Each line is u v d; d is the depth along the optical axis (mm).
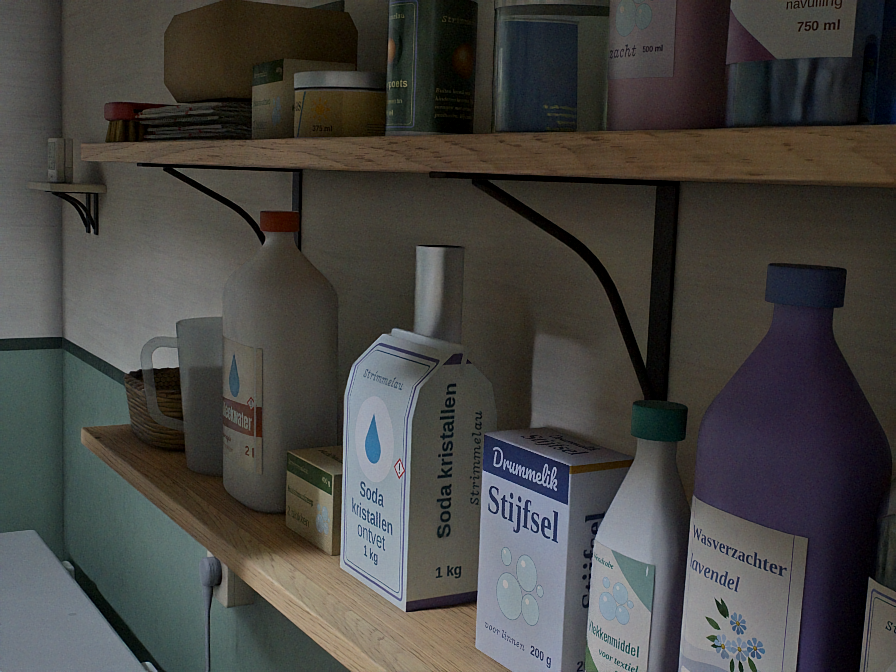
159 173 1952
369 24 1291
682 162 510
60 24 2502
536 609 746
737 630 585
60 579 2165
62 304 2575
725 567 592
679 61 606
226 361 1149
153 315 2006
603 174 558
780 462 561
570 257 992
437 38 832
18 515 2587
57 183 2211
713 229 845
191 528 1095
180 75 1223
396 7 841
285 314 1081
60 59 2510
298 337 1089
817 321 574
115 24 2147
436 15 830
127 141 1369
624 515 684
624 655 676
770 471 566
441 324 1002
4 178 2486
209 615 1659
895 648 509
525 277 1050
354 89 909
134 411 1386
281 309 1079
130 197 2101
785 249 787
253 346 1090
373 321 1306
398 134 848
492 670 774
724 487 593
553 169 591
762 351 594
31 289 2541
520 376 1062
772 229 797
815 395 561
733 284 830
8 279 2515
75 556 2547
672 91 610
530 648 753
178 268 1883
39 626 1942
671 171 516
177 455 1320
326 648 845
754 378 590
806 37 531
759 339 810
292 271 1101
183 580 1913
